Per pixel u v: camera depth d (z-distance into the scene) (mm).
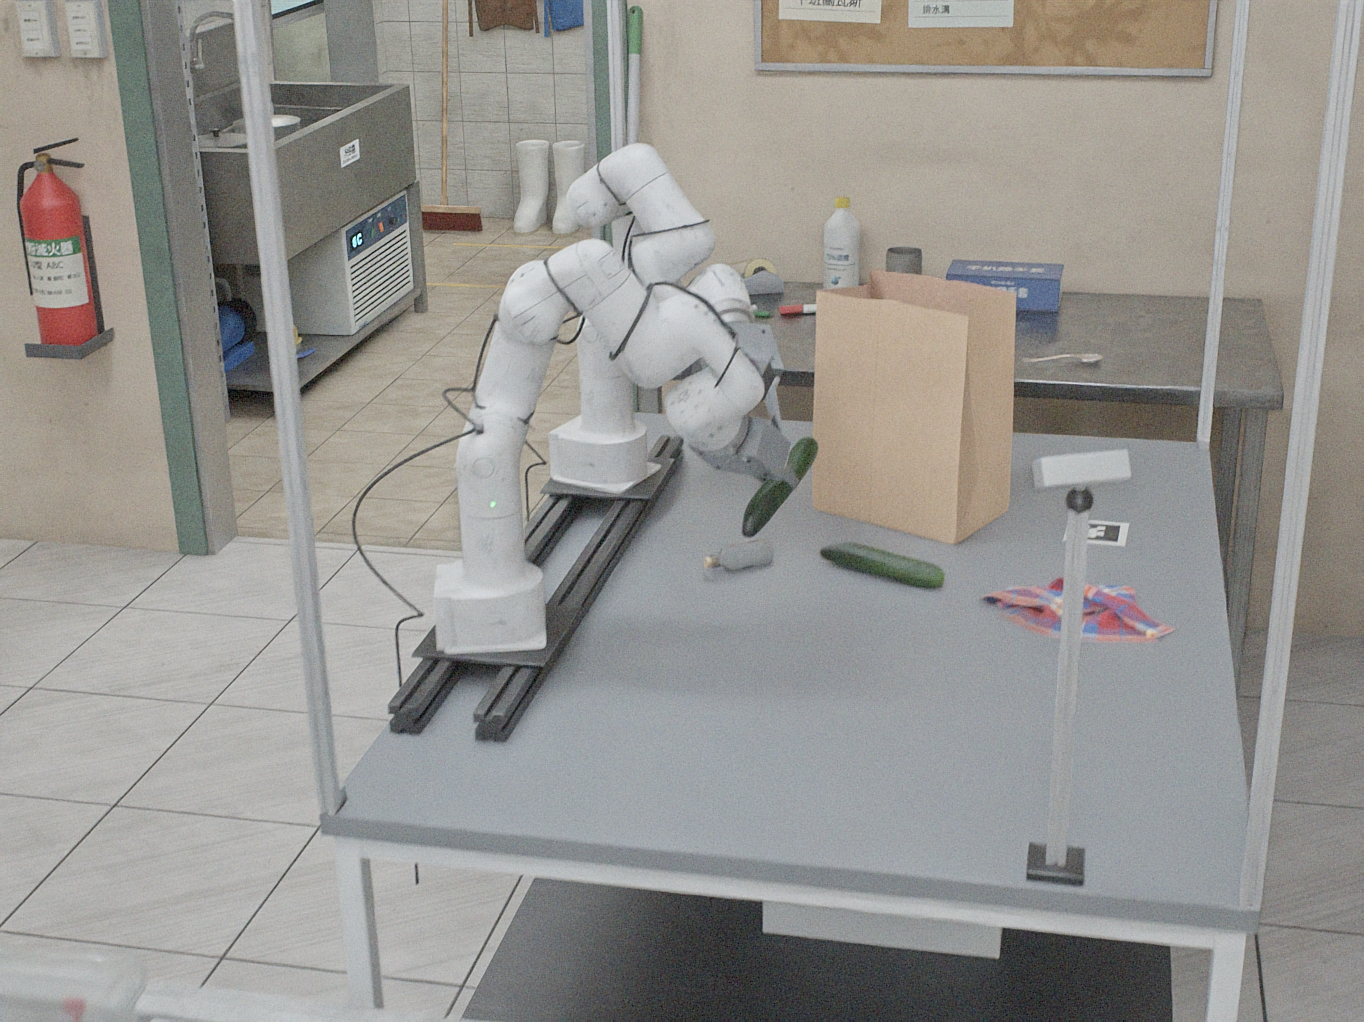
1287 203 3815
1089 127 3844
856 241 3907
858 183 3989
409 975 3048
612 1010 2585
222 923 3196
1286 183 3801
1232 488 3982
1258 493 3419
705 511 2972
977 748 2252
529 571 2463
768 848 2056
